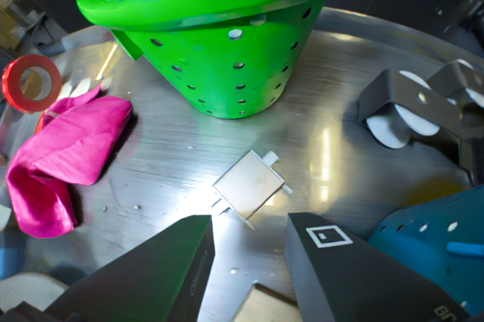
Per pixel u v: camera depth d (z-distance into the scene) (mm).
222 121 211
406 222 112
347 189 172
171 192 200
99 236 201
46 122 209
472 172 137
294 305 142
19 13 2104
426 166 159
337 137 186
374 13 618
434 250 67
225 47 89
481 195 55
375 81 150
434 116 117
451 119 115
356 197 169
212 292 168
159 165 210
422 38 177
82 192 220
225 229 182
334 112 193
